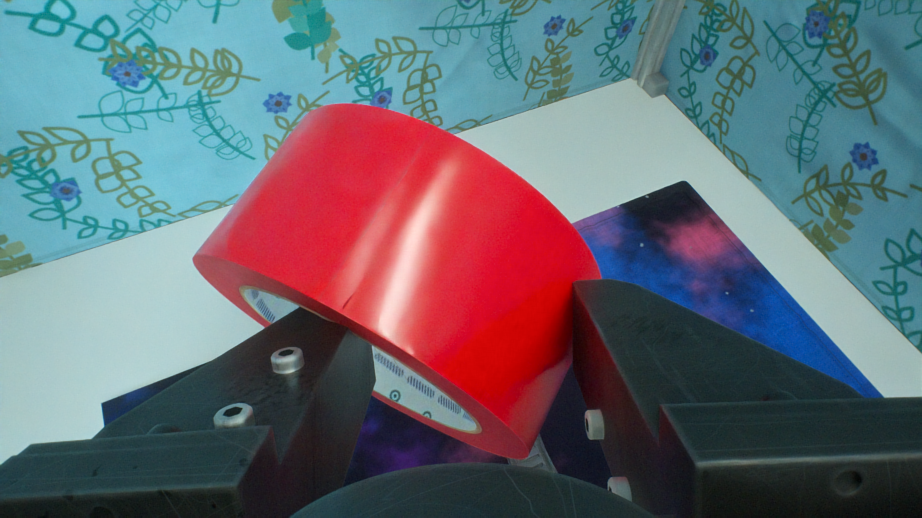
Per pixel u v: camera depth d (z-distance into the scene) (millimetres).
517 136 592
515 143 586
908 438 68
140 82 411
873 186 454
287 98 473
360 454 410
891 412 73
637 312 126
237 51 424
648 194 550
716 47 547
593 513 50
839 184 480
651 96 625
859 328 477
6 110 387
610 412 111
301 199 134
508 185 137
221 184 512
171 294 481
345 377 124
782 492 67
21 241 469
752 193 555
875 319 482
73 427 419
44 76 381
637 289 139
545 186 555
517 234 136
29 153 416
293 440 89
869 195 460
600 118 609
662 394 93
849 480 67
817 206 506
